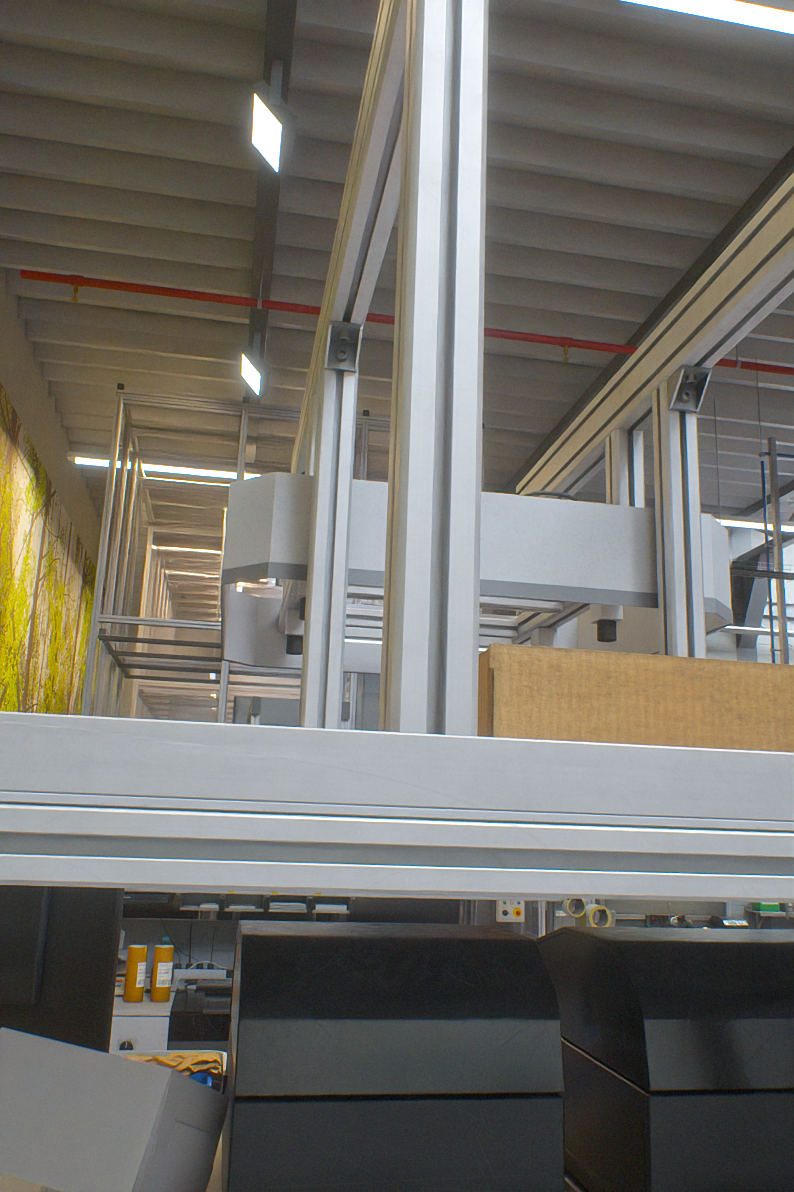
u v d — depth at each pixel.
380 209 0.817
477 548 0.441
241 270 5.913
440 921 5.346
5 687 6.805
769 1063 0.664
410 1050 0.625
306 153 4.791
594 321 6.314
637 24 3.864
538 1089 0.629
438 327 0.476
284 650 1.629
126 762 0.367
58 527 8.305
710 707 0.638
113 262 5.797
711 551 1.127
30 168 4.874
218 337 6.564
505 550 1.079
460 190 0.481
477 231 0.478
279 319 6.288
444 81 0.495
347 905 4.641
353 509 1.057
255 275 4.775
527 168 4.737
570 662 0.625
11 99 4.538
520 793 0.392
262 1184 0.588
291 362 6.898
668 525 1.067
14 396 6.432
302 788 0.377
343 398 1.024
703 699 0.638
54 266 5.758
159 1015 3.810
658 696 0.632
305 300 6.020
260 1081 0.601
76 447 8.558
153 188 4.987
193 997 4.124
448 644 0.427
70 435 8.373
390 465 0.474
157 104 4.397
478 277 0.472
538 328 6.277
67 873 0.354
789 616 9.504
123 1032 3.775
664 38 4.091
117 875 0.357
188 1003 3.986
